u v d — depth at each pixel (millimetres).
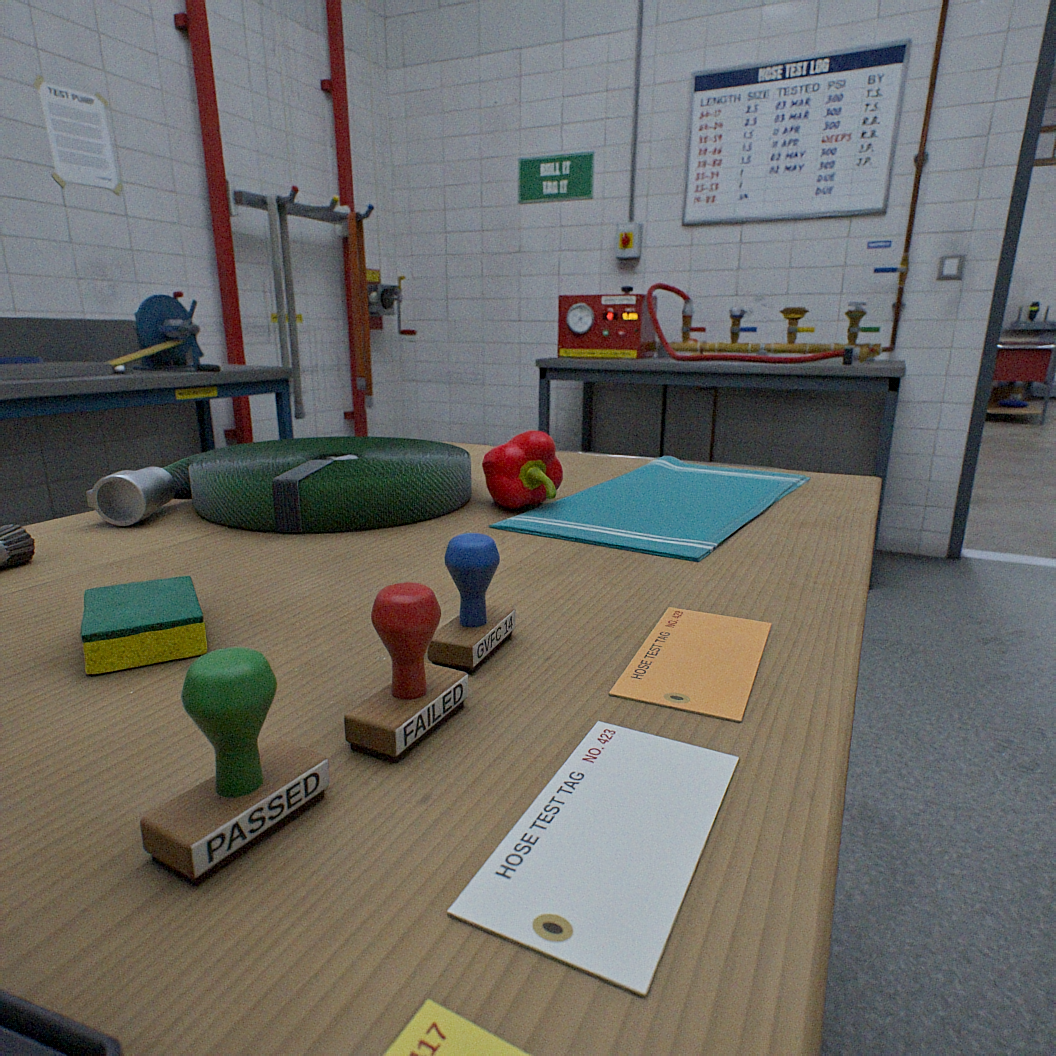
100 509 670
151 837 252
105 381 2134
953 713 1967
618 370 3091
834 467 3384
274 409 3418
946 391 3128
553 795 293
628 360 3108
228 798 264
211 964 219
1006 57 2803
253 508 658
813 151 3116
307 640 438
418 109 3834
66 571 557
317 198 3511
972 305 3020
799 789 301
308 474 670
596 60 3408
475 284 3930
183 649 411
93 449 2672
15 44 2321
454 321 4038
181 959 221
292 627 457
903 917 1294
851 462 3348
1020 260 10410
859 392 3267
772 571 567
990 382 3045
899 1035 1085
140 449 2835
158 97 2747
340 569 565
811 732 343
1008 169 2874
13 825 279
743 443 3532
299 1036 197
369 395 3648
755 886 249
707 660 412
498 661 412
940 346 3099
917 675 2176
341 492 653
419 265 4047
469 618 412
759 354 3122
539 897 241
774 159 3184
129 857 262
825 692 381
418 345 4171
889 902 1326
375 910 238
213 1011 205
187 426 3010
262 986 212
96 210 2588
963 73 2864
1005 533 3673
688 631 450
